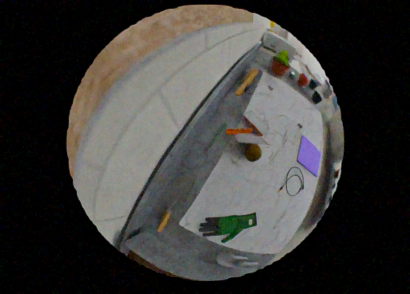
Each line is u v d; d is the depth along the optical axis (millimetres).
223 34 264
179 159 439
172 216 403
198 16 118
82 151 85
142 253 191
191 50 215
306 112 549
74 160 68
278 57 589
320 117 538
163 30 103
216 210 408
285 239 305
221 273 208
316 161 428
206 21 147
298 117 535
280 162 458
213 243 353
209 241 358
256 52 756
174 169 442
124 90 138
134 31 62
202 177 457
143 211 331
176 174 464
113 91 106
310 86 625
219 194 430
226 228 365
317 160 429
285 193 407
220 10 124
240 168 461
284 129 512
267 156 471
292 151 471
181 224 389
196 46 218
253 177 445
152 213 405
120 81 107
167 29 106
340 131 768
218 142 503
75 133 65
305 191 392
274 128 515
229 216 390
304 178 417
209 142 505
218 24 183
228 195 427
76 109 54
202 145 502
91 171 123
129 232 267
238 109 557
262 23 490
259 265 245
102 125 127
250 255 304
